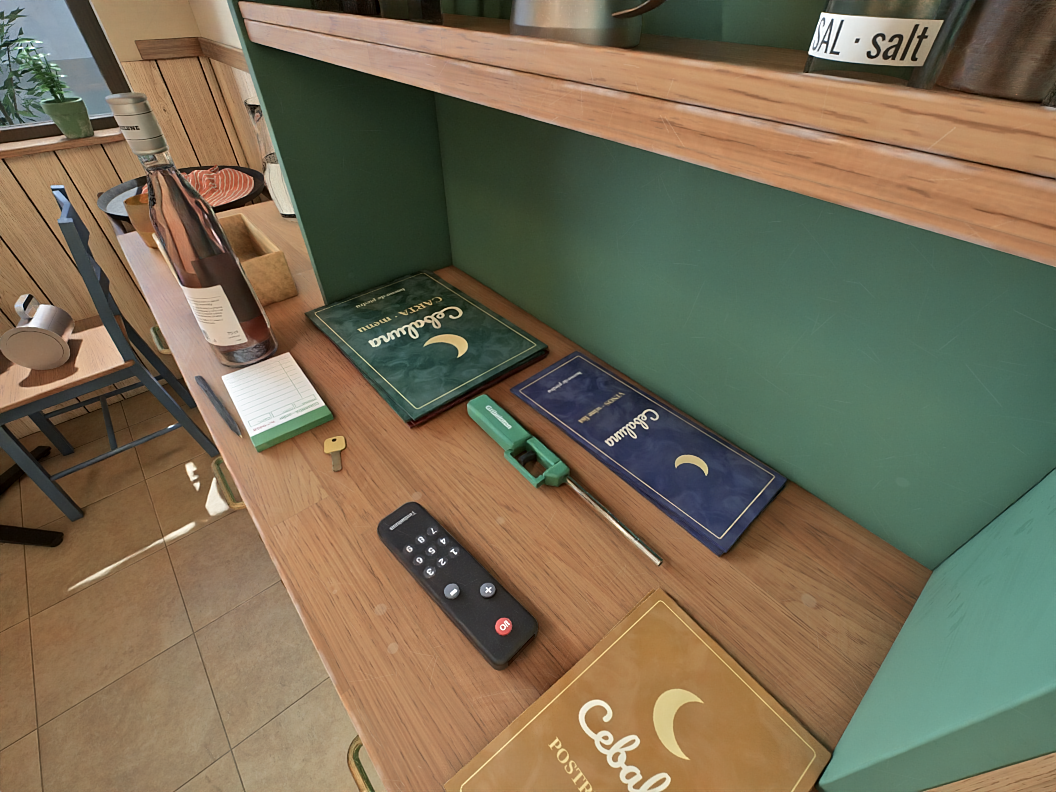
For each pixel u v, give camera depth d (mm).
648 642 359
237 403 550
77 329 1485
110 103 426
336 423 540
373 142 638
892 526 422
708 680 340
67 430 1783
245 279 570
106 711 1108
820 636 371
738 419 502
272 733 1082
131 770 1027
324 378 600
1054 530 251
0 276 1491
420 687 342
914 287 332
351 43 345
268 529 437
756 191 386
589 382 587
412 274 773
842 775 275
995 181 125
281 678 1166
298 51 419
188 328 680
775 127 160
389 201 697
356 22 328
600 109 209
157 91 1508
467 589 380
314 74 555
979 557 328
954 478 366
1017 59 190
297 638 1237
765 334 436
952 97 125
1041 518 278
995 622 237
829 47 162
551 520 448
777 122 161
